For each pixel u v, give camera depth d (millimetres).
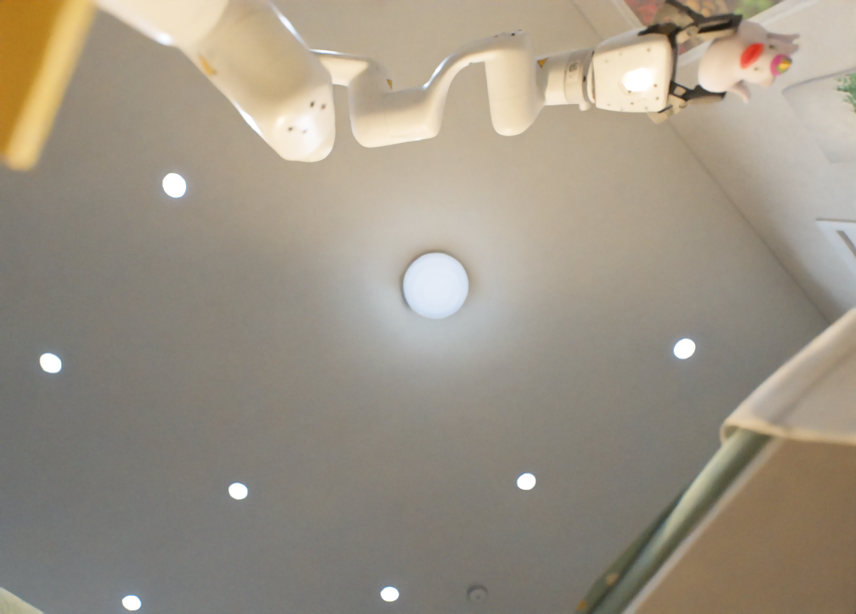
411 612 2507
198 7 273
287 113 364
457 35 1571
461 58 564
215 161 1711
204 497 2241
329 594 2461
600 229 1796
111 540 2333
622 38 518
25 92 142
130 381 2024
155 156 1705
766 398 304
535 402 2058
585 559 2377
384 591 2448
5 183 1738
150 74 1612
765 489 310
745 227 1793
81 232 1801
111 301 1898
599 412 2076
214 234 1804
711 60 466
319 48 1584
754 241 1811
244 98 361
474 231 1800
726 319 1924
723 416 2084
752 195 1621
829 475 306
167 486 2218
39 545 2344
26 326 1936
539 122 1665
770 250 1824
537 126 1669
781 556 330
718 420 2091
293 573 2410
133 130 1674
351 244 1818
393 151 1700
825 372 286
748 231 1798
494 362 1991
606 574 376
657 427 2104
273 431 2111
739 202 1723
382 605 2489
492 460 2164
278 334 1947
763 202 1603
